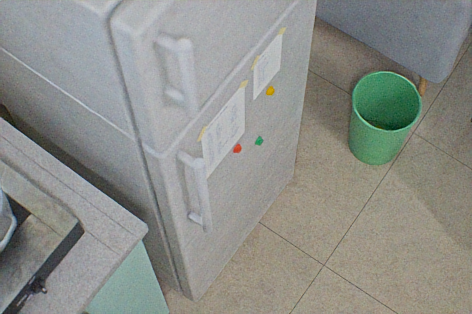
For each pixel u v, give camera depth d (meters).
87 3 0.983
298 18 1.519
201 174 1.340
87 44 1.088
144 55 1.015
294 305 2.225
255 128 1.694
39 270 1.300
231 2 1.173
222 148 1.559
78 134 1.524
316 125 2.512
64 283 1.359
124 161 1.456
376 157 2.372
